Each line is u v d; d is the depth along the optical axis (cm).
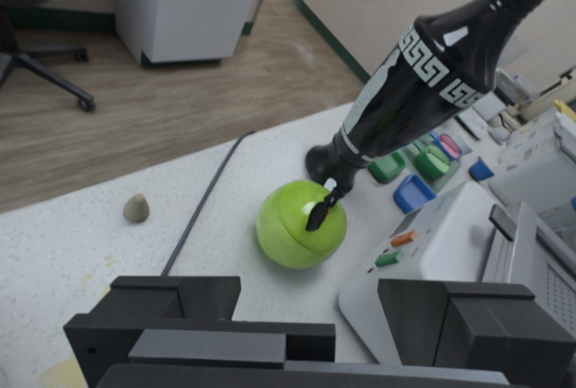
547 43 195.1
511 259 22.6
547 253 29.4
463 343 8.2
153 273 23.7
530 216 29.3
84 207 23.7
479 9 22.9
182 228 26.9
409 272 22.8
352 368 7.0
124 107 135.9
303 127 44.6
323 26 292.0
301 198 25.1
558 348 7.5
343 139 34.6
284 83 215.3
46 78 114.9
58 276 20.6
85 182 110.0
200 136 149.4
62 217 22.6
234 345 7.2
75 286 20.8
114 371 6.7
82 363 8.5
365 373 6.9
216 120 161.0
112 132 126.2
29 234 21.1
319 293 30.5
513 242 24.6
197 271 25.5
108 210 24.5
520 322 7.9
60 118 118.2
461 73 23.2
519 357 7.8
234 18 156.7
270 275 28.8
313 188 26.1
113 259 22.8
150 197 26.9
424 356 10.8
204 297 12.1
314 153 39.8
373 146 32.0
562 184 59.8
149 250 24.4
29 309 19.1
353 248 36.4
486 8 22.7
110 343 8.1
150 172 28.2
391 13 247.4
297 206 24.7
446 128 76.3
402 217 41.7
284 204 25.1
